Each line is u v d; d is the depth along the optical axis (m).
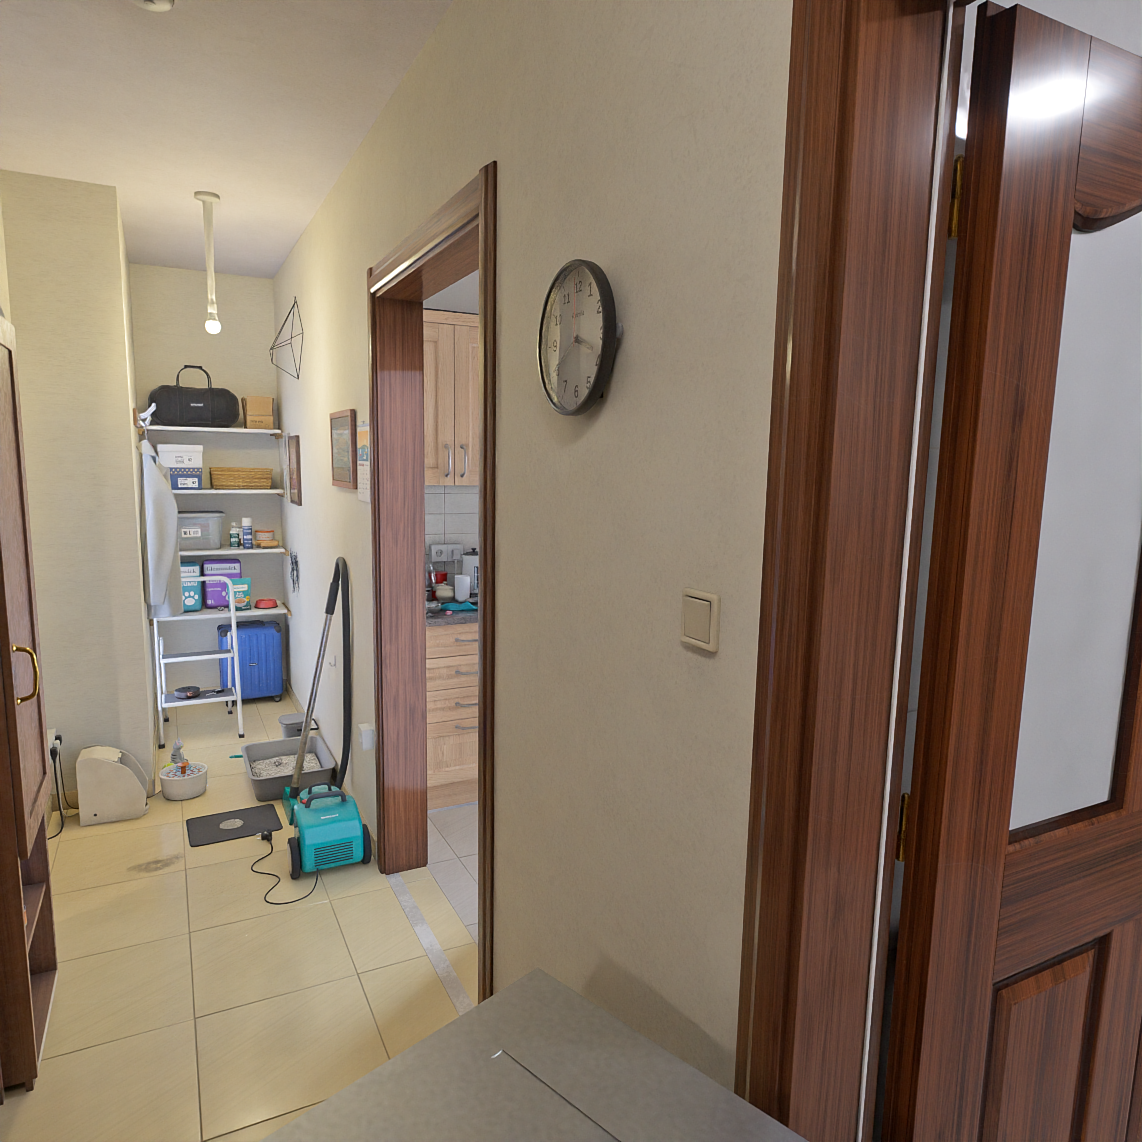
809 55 0.882
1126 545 1.161
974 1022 1.119
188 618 4.676
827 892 0.996
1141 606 1.186
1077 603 1.125
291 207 3.516
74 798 3.514
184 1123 1.877
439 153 2.045
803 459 0.921
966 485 0.968
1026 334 0.967
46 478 3.311
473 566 3.792
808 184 0.893
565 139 1.431
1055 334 0.992
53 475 3.321
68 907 2.757
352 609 3.304
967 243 0.939
